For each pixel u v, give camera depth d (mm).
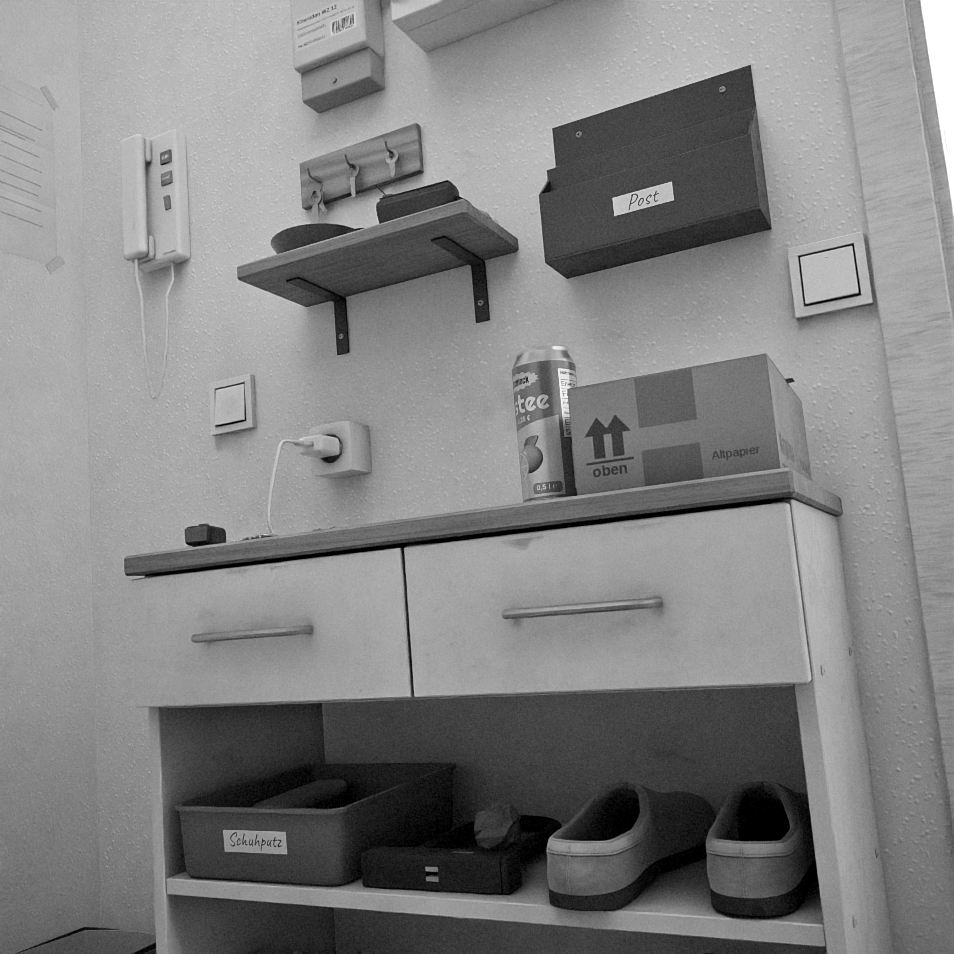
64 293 1557
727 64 1123
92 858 1462
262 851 965
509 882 859
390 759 1251
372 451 1305
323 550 929
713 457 800
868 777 955
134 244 1470
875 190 1023
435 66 1312
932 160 1012
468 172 1273
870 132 1031
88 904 1445
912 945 959
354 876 945
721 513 759
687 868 897
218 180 1478
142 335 1468
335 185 1358
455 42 1300
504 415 1218
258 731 1175
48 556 1464
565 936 1123
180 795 1050
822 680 769
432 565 875
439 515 873
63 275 1561
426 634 872
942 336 982
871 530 1009
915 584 985
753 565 744
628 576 789
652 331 1137
